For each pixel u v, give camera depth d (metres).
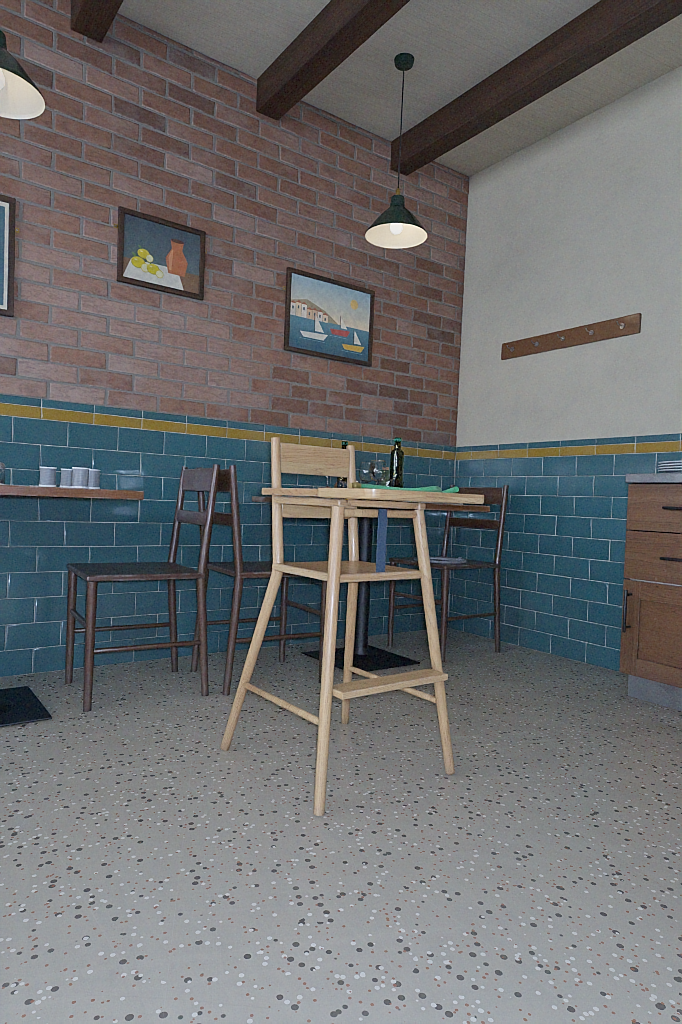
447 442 3.934
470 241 3.925
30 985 1.011
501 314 3.716
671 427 2.918
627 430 3.084
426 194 3.757
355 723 2.212
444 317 3.883
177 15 2.750
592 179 3.273
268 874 1.315
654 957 1.132
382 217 2.877
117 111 2.765
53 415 2.663
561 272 3.402
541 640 3.446
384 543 1.748
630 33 2.544
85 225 2.707
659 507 2.540
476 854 1.423
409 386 3.745
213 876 1.301
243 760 1.867
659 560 2.536
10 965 1.050
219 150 3.028
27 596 2.635
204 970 1.050
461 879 1.327
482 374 3.820
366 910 1.215
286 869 1.334
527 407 3.552
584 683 2.859
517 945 1.141
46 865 1.322
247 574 2.478
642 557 2.590
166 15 2.754
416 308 3.752
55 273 2.649
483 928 1.180
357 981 1.039
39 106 2.130
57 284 2.654
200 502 2.758
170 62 2.890
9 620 2.602
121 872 1.305
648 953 1.141
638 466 3.036
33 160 2.591
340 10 2.567
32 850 1.374
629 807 1.686
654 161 3.020
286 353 3.273
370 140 3.519
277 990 1.014
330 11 2.623
